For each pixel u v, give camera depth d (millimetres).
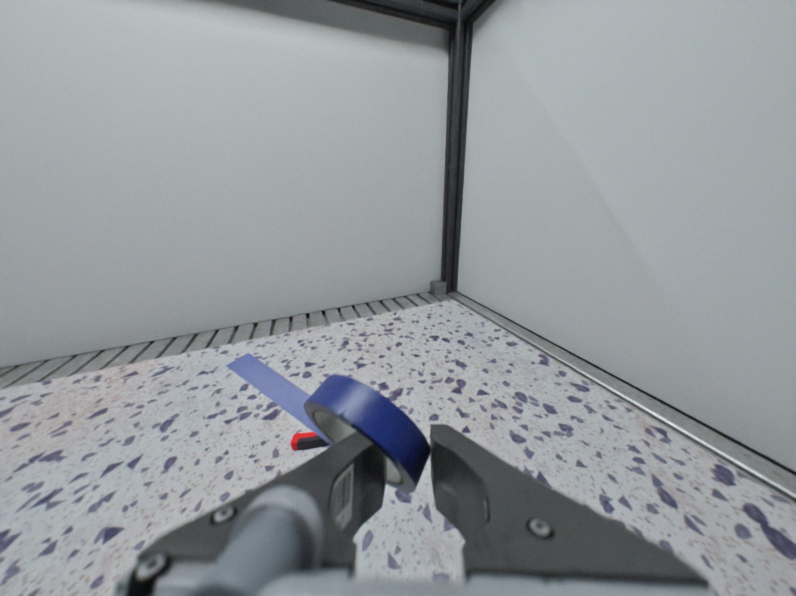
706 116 273
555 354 461
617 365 396
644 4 304
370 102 562
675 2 281
